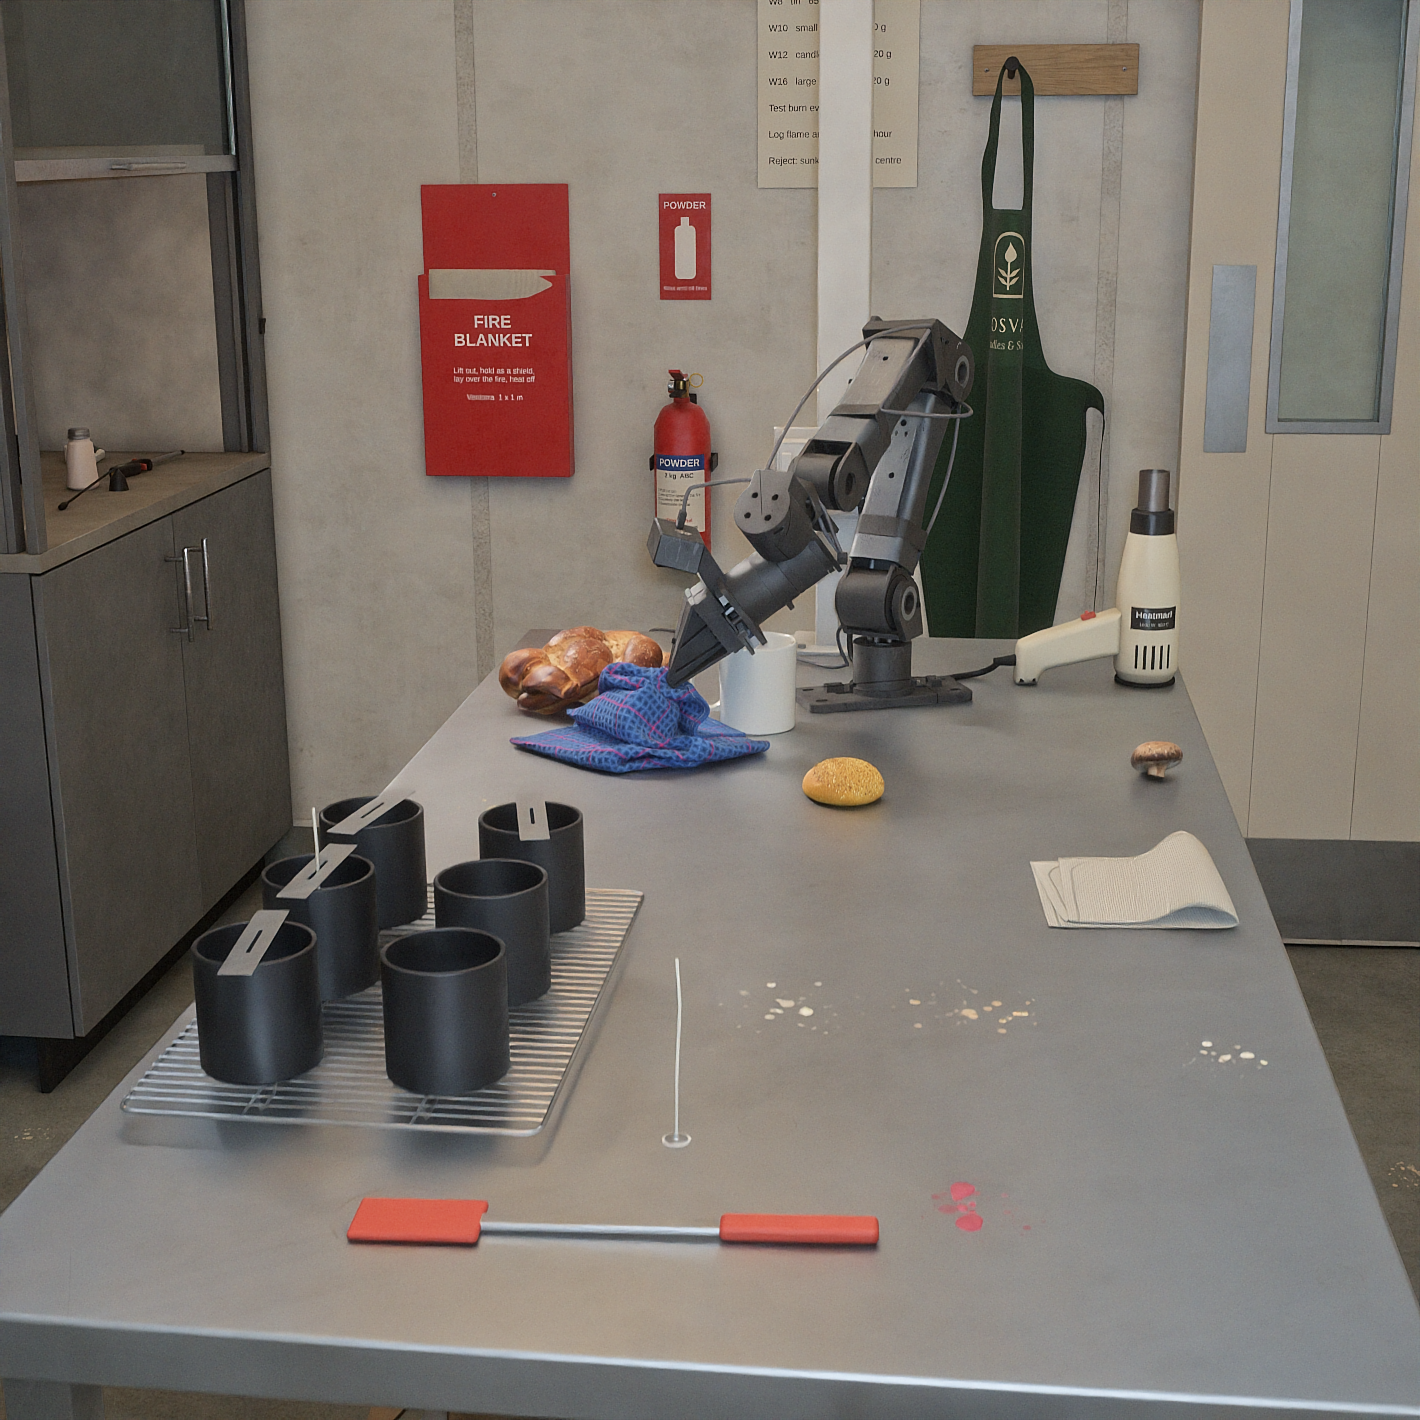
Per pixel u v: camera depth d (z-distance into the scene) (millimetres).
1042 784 1976
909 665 2258
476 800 1942
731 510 4080
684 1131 1290
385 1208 1186
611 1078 1364
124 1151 1268
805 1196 1209
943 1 3780
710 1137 1282
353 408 4124
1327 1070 1366
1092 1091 1339
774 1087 1349
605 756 2014
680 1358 1049
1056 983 1511
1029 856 1779
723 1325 1078
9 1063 3482
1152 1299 1098
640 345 4017
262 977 1295
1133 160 3810
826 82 2329
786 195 3907
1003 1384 1025
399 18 3912
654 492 4090
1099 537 3999
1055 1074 1364
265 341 4111
